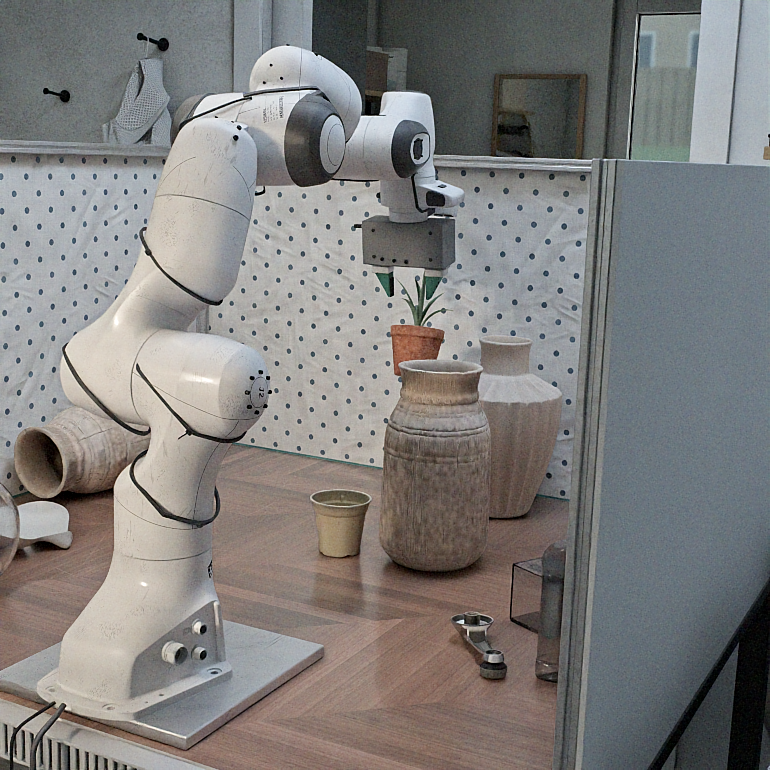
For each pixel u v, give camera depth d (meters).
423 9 5.390
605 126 5.086
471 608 1.608
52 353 2.077
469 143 5.380
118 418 1.298
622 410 0.962
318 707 1.306
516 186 2.084
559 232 2.060
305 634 1.502
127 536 1.304
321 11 2.832
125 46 2.840
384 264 1.912
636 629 1.089
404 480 1.704
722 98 2.183
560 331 2.086
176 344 1.264
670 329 1.070
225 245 1.301
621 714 1.077
